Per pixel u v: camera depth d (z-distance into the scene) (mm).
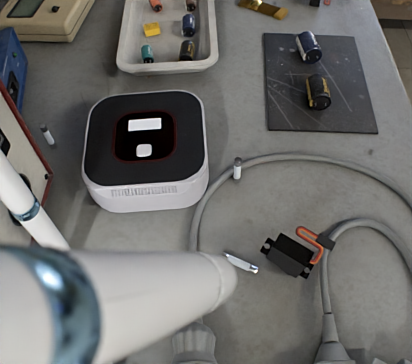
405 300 306
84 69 458
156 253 76
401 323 296
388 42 1656
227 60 458
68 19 462
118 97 378
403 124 402
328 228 343
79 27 492
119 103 374
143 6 517
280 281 319
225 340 296
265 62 451
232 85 436
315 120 403
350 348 289
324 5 514
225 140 396
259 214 352
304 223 346
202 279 85
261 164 380
